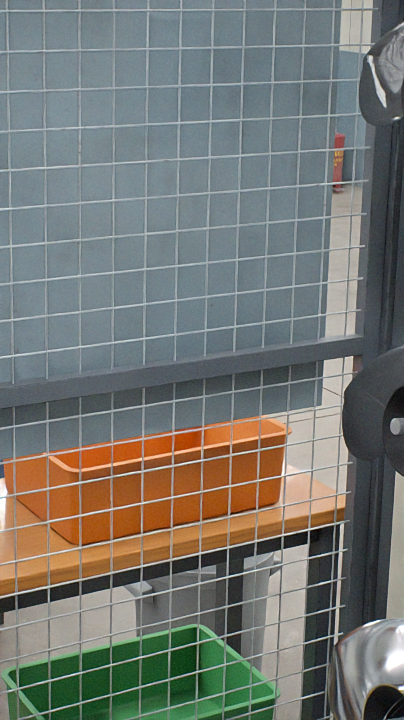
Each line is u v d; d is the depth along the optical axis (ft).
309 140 6.949
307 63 6.829
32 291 6.404
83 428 6.724
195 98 6.570
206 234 6.790
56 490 7.290
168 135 6.549
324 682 8.181
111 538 6.904
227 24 6.554
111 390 6.636
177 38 6.444
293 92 6.831
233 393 7.047
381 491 7.601
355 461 7.519
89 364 6.650
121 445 8.289
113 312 6.585
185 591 10.670
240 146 6.699
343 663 7.091
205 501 7.562
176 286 6.719
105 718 8.630
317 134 6.964
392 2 6.870
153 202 6.600
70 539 7.247
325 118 6.963
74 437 6.711
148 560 7.250
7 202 6.232
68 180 6.352
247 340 7.070
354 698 6.983
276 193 6.932
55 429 6.648
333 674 7.123
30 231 6.323
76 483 6.710
